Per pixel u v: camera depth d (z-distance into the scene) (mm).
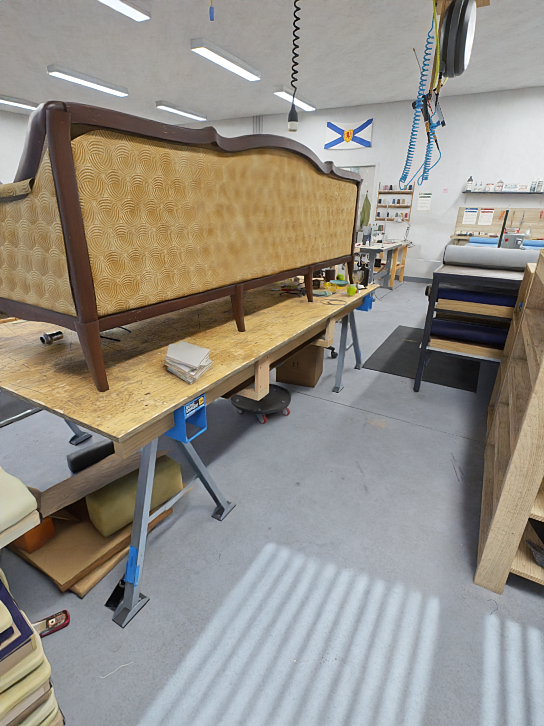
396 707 1027
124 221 1124
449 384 2948
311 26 3869
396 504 1738
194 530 1571
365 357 3462
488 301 2461
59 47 4553
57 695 1034
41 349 1467
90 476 1645
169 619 1231
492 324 2961
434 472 1957
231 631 1201
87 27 4016
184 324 1820
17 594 1298
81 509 1573
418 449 2143
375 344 3804
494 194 6164
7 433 2195
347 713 1013
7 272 1207
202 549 1485
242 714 1005
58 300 1102
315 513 1675
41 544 1389
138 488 1249
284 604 1287
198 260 1429
